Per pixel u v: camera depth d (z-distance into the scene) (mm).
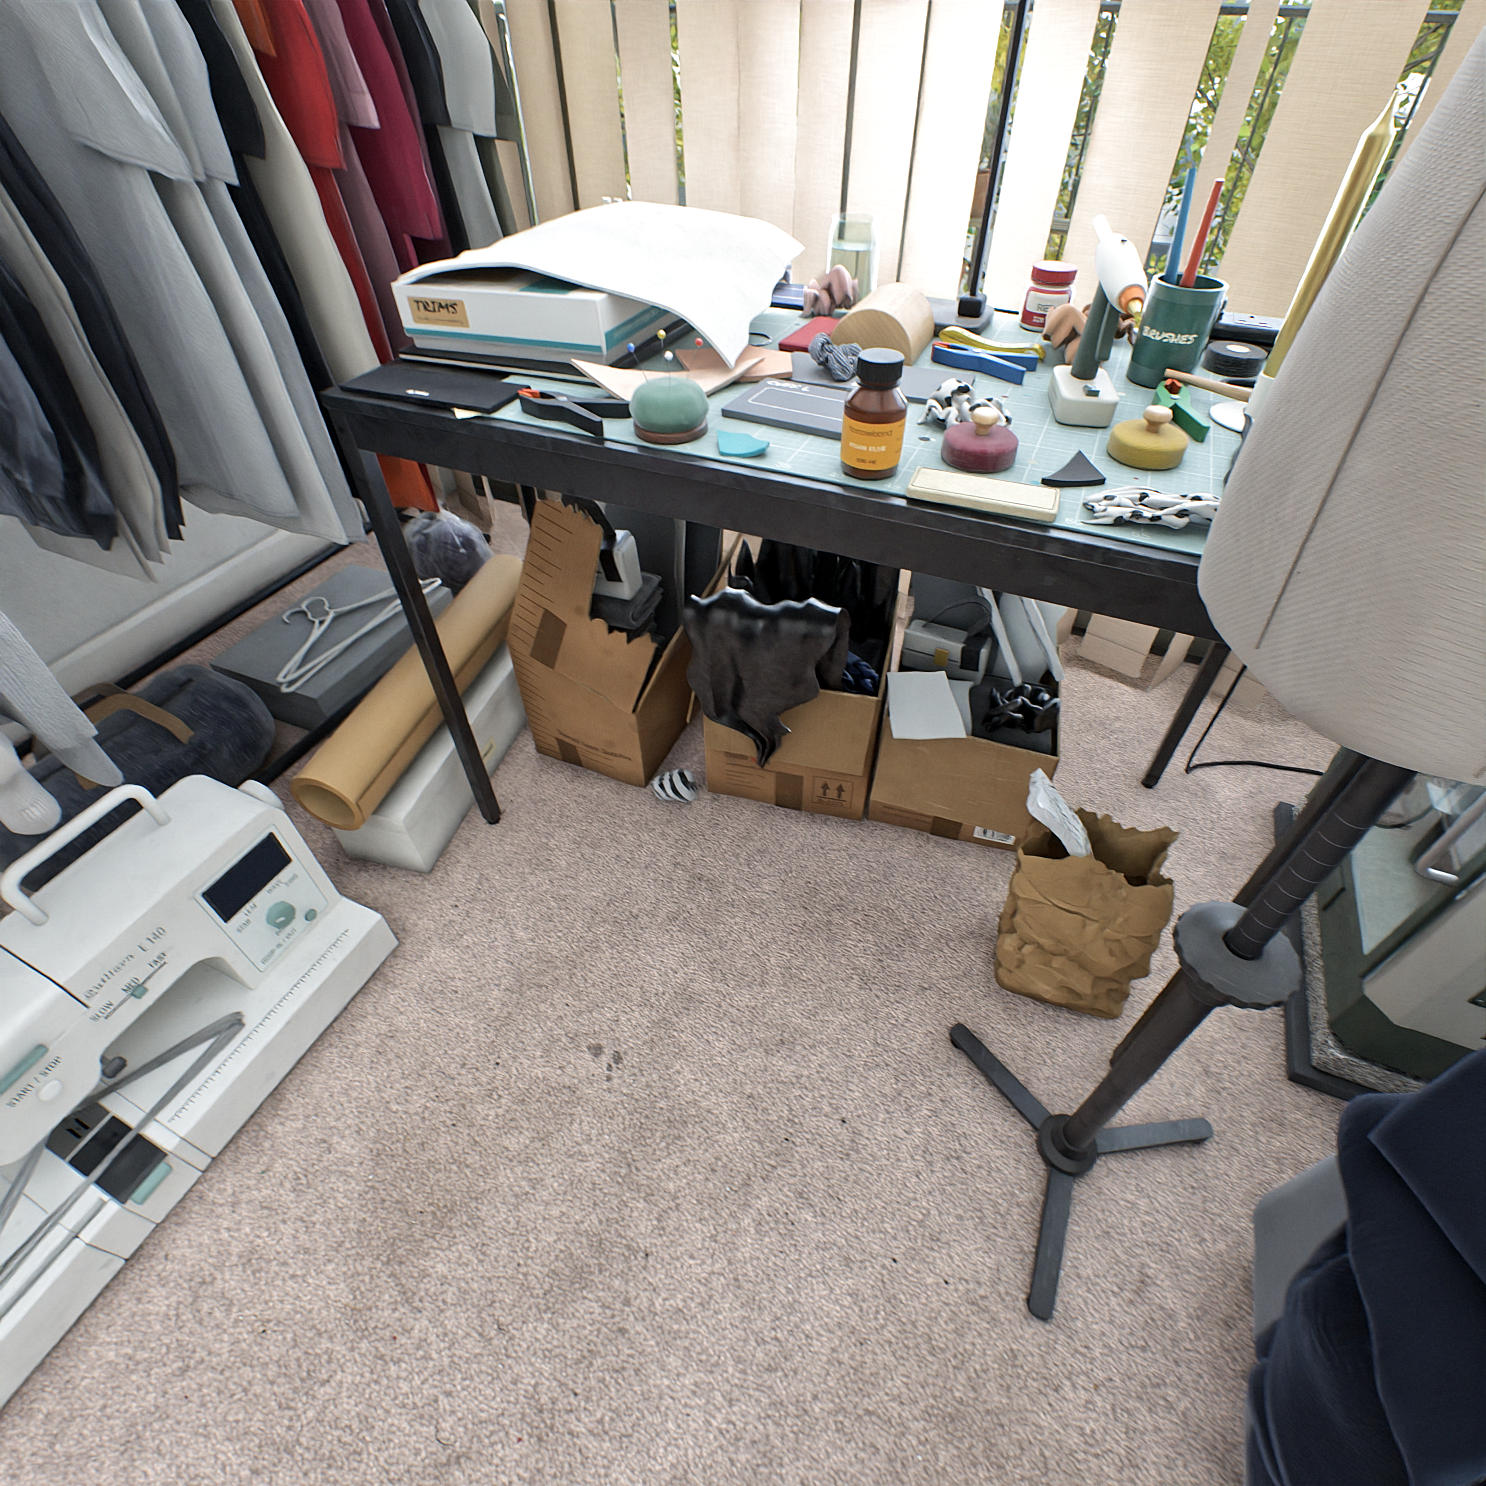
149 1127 897
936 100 1137
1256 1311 738
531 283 826
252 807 961
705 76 1221
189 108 713
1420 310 265
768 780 1332
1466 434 257
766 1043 1059
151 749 1253
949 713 1164
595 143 1356
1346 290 297
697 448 701
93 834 1163
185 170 690
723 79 1205
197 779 1000
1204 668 1200
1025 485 622
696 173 1327
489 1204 916
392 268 958
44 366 689
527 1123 984
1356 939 953
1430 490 272
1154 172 1056
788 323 977
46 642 1525
